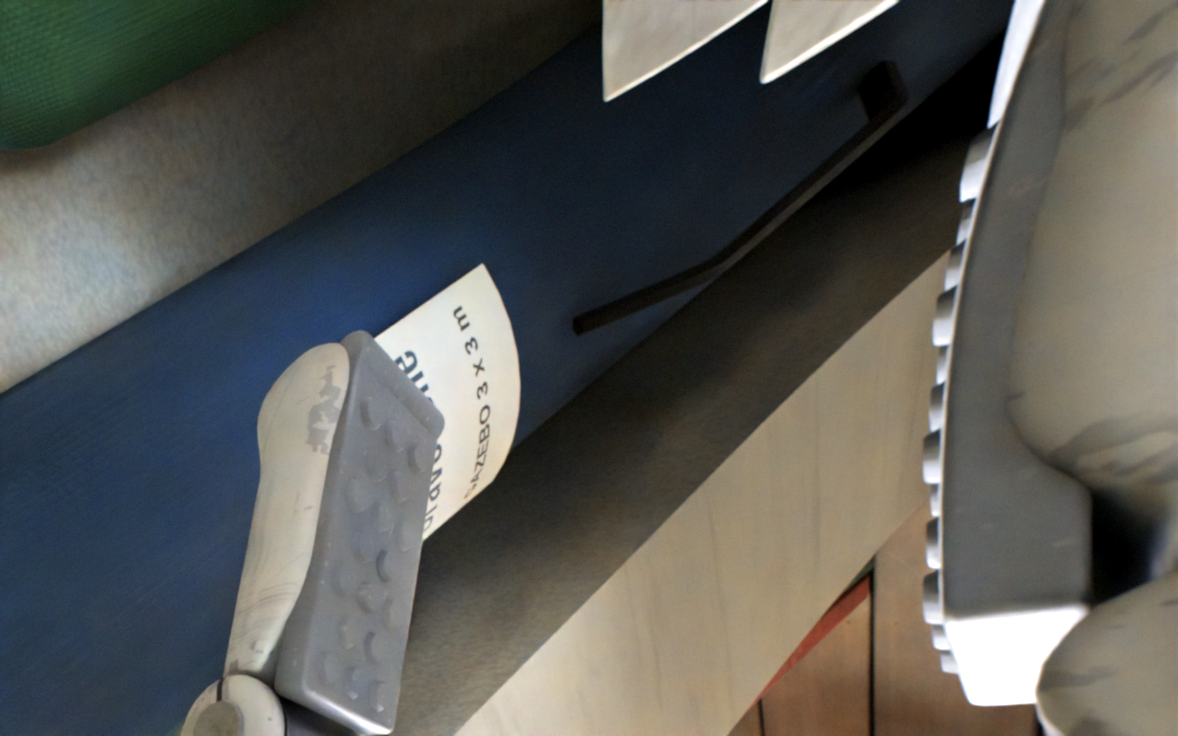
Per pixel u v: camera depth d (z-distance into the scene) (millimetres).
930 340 721
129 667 359
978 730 1161
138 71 392
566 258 469
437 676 512
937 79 722
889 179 875
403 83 632
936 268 687
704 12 194
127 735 373
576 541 574
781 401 610
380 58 616
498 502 677
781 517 649
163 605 357
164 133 529
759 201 593
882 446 728
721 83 529
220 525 368
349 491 74
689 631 598
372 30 607
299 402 78
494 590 567
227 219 567
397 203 457
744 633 653
